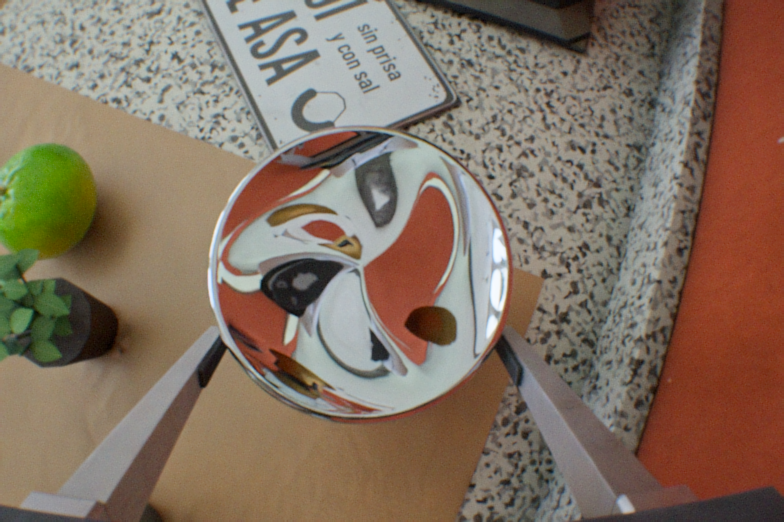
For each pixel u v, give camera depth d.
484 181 0.332
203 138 0.328
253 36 0.346
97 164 0.318
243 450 0.283
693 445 0.201
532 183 0.334
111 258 0.304
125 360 0.290
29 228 0.246
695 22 0.326
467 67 0.352
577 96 0.353
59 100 0.328
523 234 0.325
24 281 0.215
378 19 0.355
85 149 0.320
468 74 0.351
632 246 0.314
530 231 0.326
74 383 0.285
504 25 0.357
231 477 0.279
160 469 0.107
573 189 0.335
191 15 0.351
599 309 0.316
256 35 0.346
